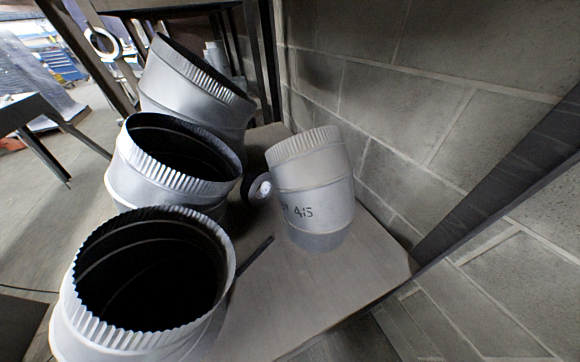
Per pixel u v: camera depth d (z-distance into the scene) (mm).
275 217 581
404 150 437
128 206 331
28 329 958
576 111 181
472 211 297
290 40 774
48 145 2719
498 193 259
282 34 824
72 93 5131
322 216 386
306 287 426
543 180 188
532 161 219
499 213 231
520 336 338
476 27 261
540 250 276
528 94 240
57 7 548
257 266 471
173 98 483
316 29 598
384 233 510
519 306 325
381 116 466
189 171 576
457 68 296
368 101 490
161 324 395
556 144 199
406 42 354
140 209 284
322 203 373
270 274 454
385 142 482
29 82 2704
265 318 388
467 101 301
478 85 282
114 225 262
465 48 279
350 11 450
